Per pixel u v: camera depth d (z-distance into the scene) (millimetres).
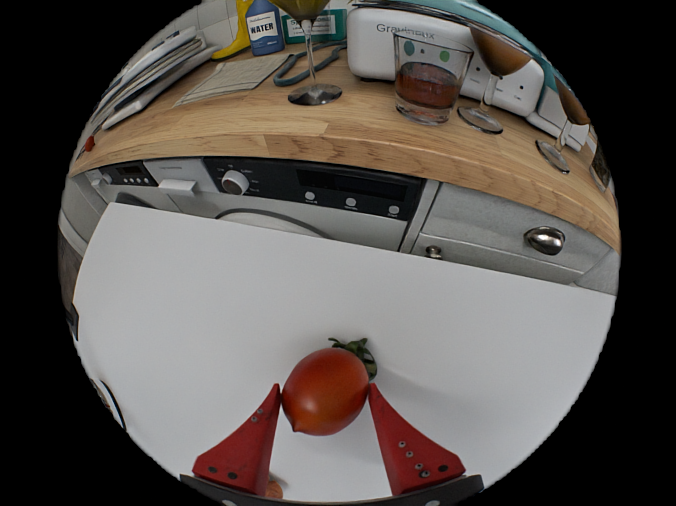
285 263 230
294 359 185
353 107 247
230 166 360
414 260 225
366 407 163
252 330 198
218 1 344
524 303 193
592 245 248
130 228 270
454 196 294
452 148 206
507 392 152
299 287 217
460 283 210
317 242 240
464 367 172
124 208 295
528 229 295
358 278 219
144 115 352
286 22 408
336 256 231
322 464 137
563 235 268
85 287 221
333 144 227
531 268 380
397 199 341
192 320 203
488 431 136
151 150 283
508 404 146
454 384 165
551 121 206
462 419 148
